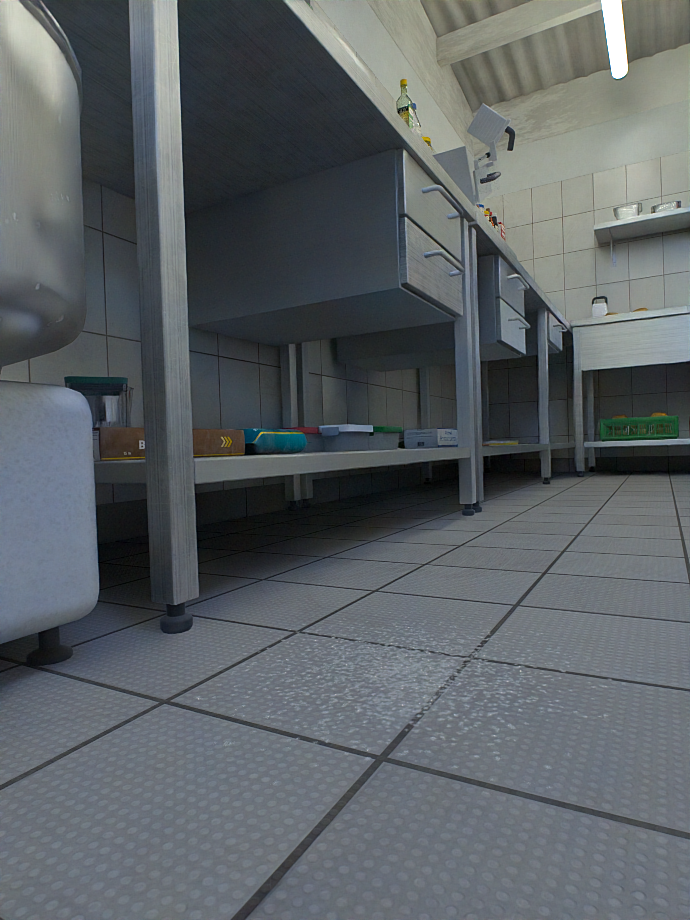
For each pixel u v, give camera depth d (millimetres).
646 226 3513
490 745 390
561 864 276
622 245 3739
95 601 578
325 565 1020
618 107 3718
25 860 291
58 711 464
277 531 1475
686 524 1353
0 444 490
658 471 3586
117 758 388
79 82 537
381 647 591
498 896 258
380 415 2714
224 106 1073
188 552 666
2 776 370
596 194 3803
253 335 1711
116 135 1156
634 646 567
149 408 655
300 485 2043
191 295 1547
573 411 3861
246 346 1847
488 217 3533
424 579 887
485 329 1989
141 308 656
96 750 400
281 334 1711
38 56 455
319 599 789
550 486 2667
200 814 325
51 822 321
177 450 654
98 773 370
